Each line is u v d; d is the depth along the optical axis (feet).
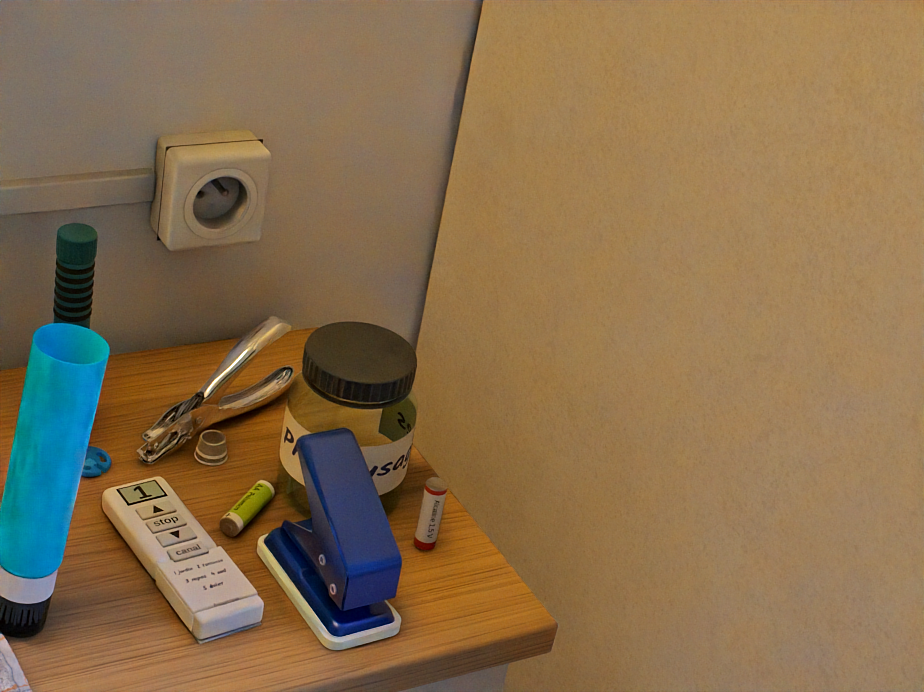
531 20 3.749
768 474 3.241
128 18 3.503
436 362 4.343
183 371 3.896
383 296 4.304
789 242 3.100
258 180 3.738
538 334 3.899
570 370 3.802
